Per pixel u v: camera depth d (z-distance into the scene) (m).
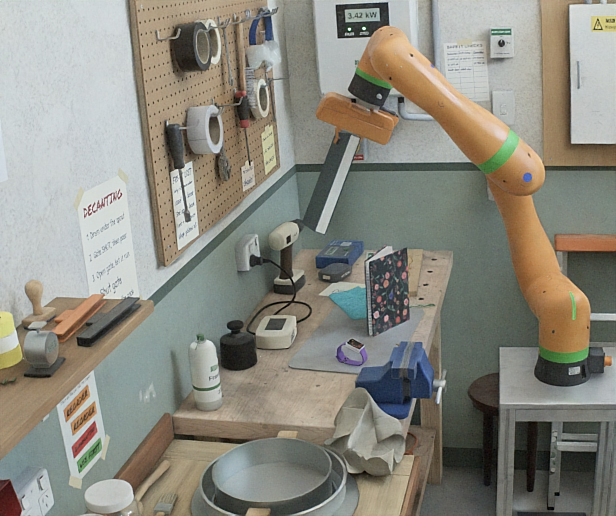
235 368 2.255
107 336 1.352
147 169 1.914
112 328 1.376
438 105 2.046
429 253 3.039
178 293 2.095
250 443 1.842
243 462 1.844
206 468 1.791
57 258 1.549
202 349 2.013
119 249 1.788
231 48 2.375
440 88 2.034
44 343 1.215
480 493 3.159
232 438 2.093
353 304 2.621
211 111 2.077
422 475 2.878
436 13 2.812
